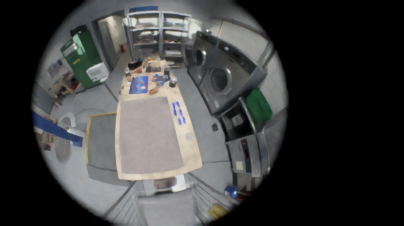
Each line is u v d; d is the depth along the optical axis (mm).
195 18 1260
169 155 503
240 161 678
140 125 630
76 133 995
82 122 1459
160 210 249
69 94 2068
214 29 1312
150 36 1525
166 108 719
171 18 1325
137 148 528
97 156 1051
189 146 552
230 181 693
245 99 846
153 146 541
